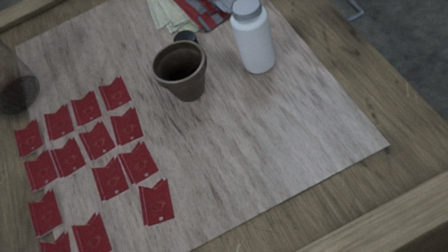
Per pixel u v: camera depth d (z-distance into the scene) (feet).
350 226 2.360
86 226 2.791
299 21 3.324
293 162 2.698
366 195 2.490
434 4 6.200
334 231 2.366
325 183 2.586
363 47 3.052
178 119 3.085
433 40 5.879
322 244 2.344
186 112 3.102
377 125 2.708
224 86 3.146
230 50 3.319
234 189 2.694
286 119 2.875
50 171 3.096
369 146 2.636
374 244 2.282
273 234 2.496
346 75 2.960
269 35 2.889
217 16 3.489
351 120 2.758
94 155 3.080
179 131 3.027
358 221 2.364
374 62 2.963
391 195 2.457
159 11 3.687
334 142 2.704
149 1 3.777
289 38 3.244
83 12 4.012
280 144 2.786
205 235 2.579
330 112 2.825
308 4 3.397
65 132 3.259
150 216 2.722
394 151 2.591
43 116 3.412
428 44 5.864
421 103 2.717
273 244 2.466
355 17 3.227
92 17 3.927
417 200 2.350
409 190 2.390
